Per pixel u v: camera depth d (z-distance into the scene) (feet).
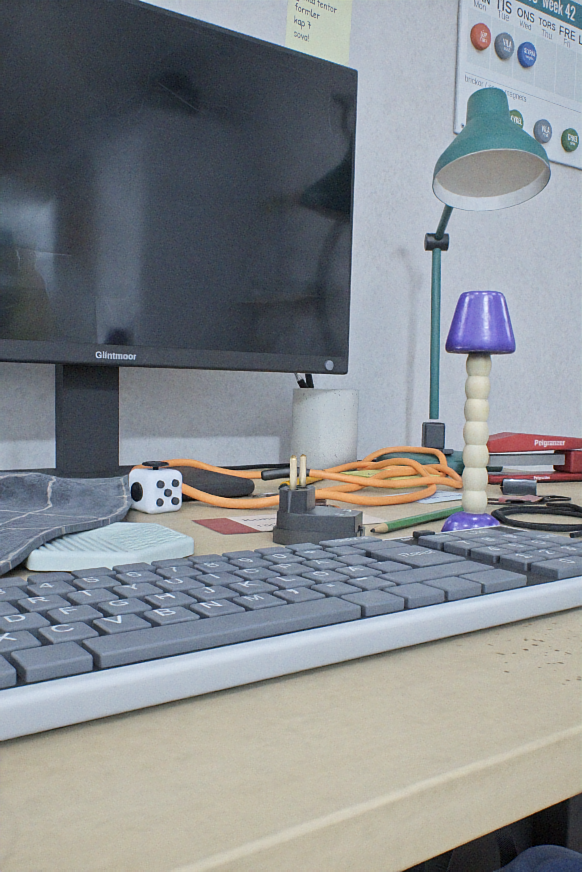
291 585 1.088
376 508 2.213
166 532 1.572
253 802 0.638
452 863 2.610
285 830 0.600
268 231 2.622
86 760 0.701
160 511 2.024
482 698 0.866
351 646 0.953
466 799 0.707
